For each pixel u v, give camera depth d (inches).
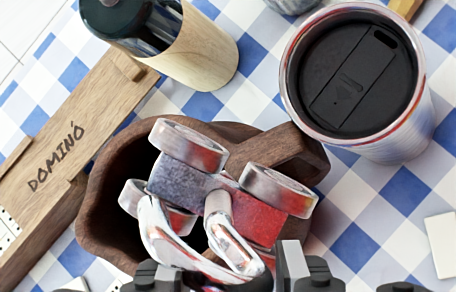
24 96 28.52
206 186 10.78
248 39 25.68
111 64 25.30
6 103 28.77
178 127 10.96
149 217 8.05
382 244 23.25
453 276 22.15
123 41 19.78
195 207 10.82
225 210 9.52
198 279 7.47
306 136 18.53
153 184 10.76
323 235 23.92
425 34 23.64
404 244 23.02
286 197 10.55
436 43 23.48
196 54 22.68
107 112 25.12
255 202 10.82
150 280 6.93
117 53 24.78
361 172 23.76
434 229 22.48
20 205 25.81
